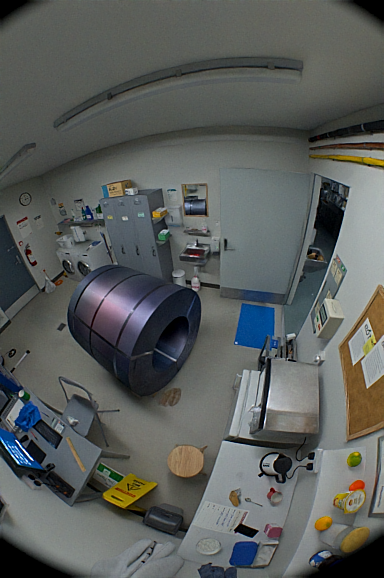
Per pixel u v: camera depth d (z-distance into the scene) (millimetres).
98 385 1975
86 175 2777
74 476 649
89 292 1611
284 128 1567
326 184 9920
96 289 1605
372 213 629
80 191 3031
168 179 2450
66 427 967
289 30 132
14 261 2966
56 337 2612
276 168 1906
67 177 2911
